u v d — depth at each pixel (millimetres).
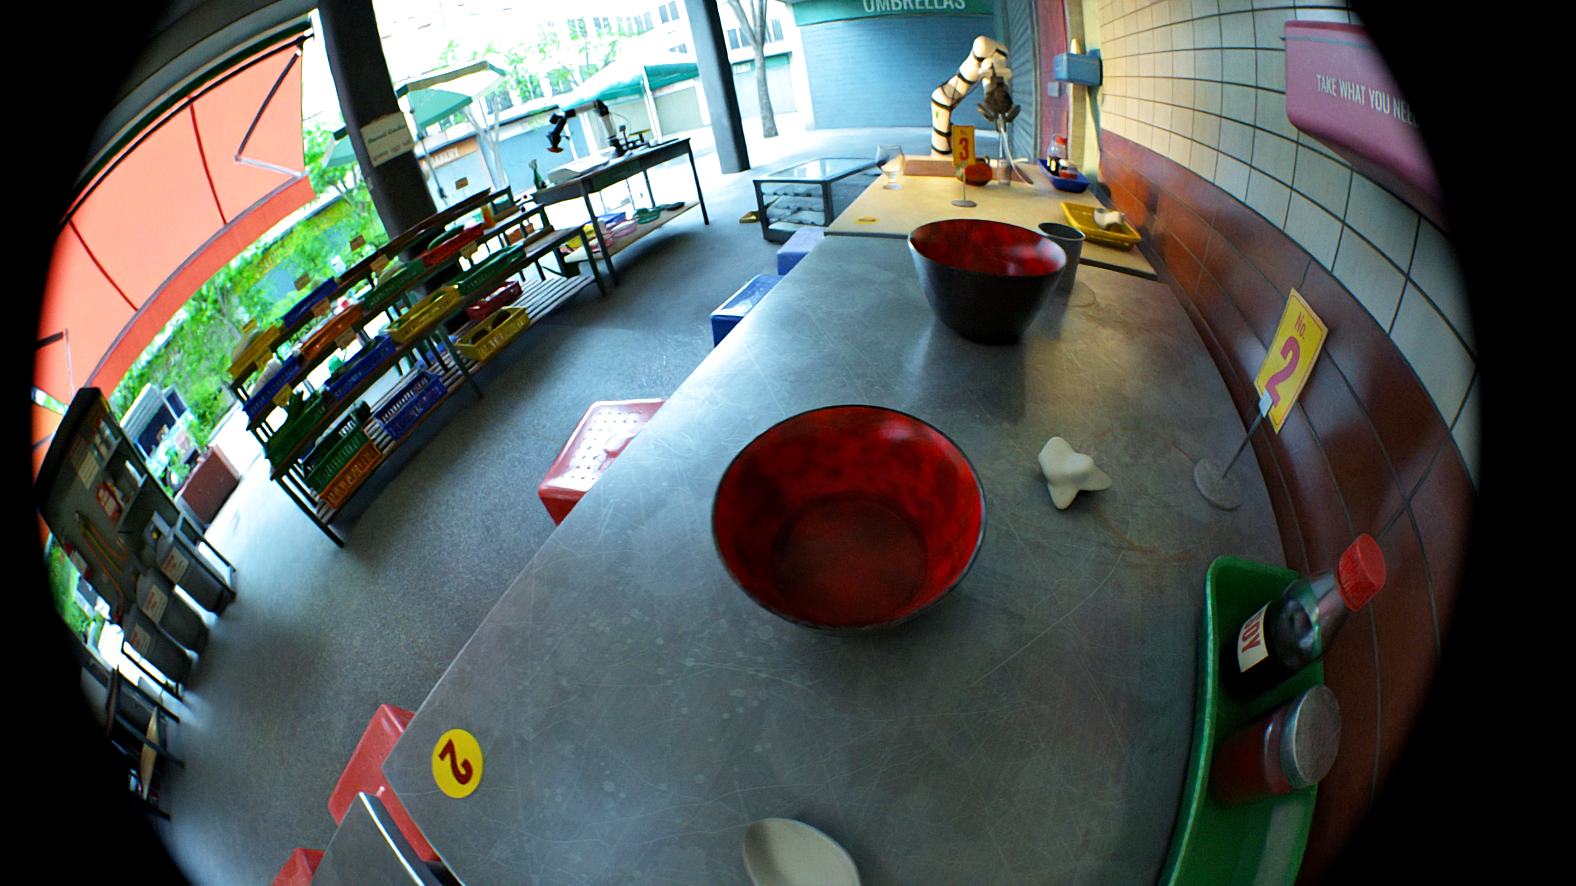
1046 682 177
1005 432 315
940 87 1109
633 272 2907
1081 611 200
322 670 888
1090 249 552
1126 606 190
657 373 1826
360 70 1292
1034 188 835
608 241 2952
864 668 212
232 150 1054
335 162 2365
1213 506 209
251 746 545
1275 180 164
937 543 229
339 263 7454
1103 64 616
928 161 1146
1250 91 150
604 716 210
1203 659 132
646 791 175
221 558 1224
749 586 194
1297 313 121
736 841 151
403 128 1762
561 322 2508
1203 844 61
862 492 278
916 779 161
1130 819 101
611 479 357
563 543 313
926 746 172
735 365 449
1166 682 147
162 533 724
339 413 1320
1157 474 247
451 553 1255
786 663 223
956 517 215
